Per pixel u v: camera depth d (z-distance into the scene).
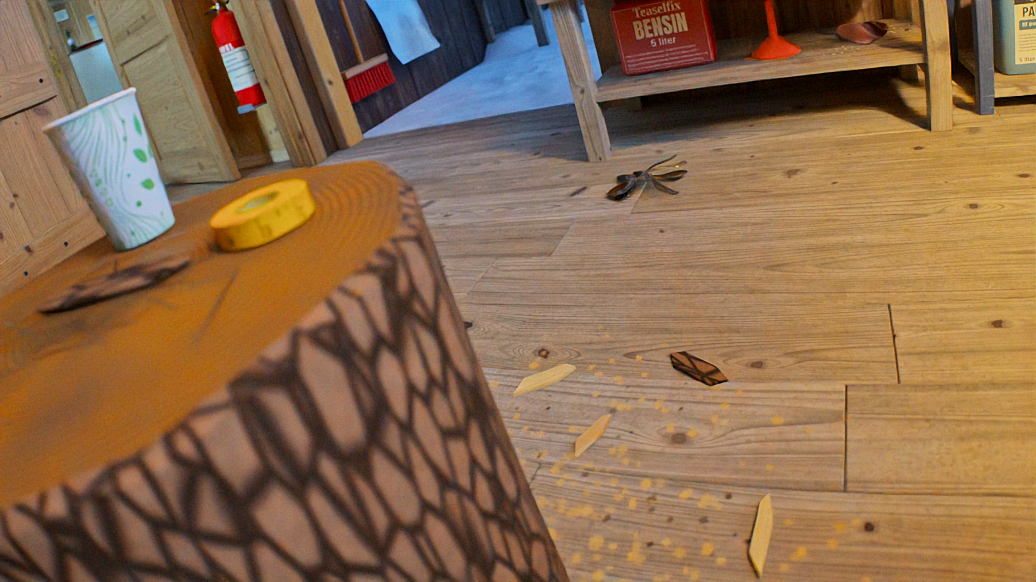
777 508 0.515
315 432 0.229
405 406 0.275
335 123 2.506
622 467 0.631
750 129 1.418
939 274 0.721
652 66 1.480
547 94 2.354
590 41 3.256
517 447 0.709
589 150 1.509
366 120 2.730
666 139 1.523
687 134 1.512
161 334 0.264
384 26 2.762
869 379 0.614
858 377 0.624
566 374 0.805
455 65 3.399
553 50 3.316
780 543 0.479
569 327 0.909
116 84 3.998
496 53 3.641
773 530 0.495
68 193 1.448
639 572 0.505
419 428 0.282
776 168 1.182
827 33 1.402
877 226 0.878
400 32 2.816
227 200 0.471
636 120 1.738
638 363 0.784
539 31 3.525
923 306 0.681
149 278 0.327
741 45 1.517
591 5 1.804
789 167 1.167
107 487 0.172
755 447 0.593
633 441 0.662
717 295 0.864
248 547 0.201
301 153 2.434
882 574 0.410
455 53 3.406
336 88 2.486
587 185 1.400
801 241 0.916
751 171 1.205
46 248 1.323
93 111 0.380
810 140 1.254
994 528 0.399
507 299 1.039
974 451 0.472
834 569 0.434
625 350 0.818
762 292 0.833
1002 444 0.464
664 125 1.627
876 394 0.591
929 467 0.481
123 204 0.409
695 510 0.548
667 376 0.743
